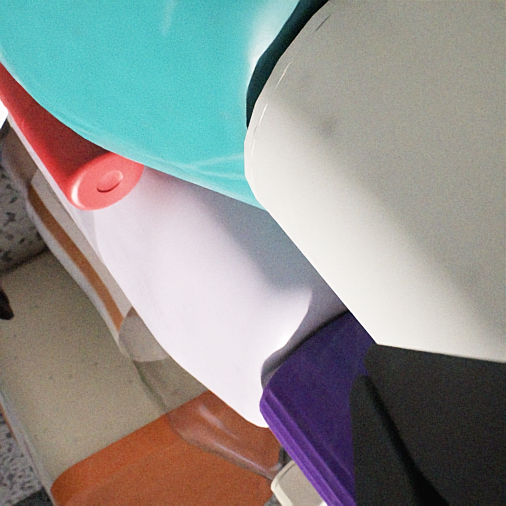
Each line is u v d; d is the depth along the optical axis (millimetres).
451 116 89
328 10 97
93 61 120
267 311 222
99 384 440
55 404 434
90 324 459
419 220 90
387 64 93
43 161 218
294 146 101
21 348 451
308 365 225
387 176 92
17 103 222
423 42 92
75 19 115
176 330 260
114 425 428
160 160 139
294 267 218
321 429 221
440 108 90
